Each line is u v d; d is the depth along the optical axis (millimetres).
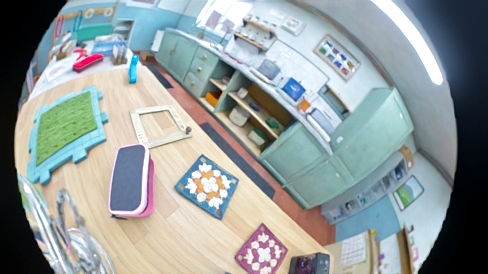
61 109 95
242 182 343
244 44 1735
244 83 1785
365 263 384
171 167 259
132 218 148
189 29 2069
